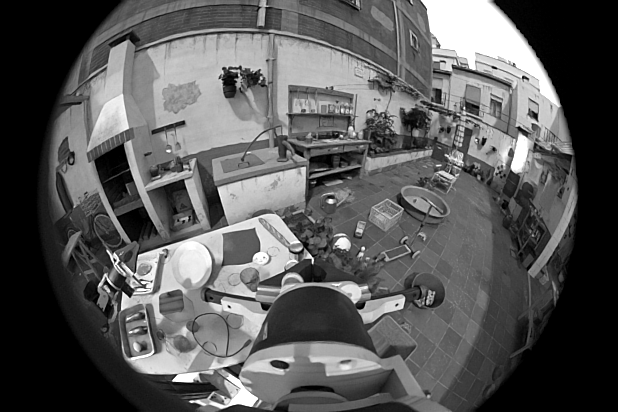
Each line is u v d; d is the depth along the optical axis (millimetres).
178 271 547
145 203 1146
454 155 3199
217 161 1862
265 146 2348
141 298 356
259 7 1008
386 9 1715
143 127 1058
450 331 639
